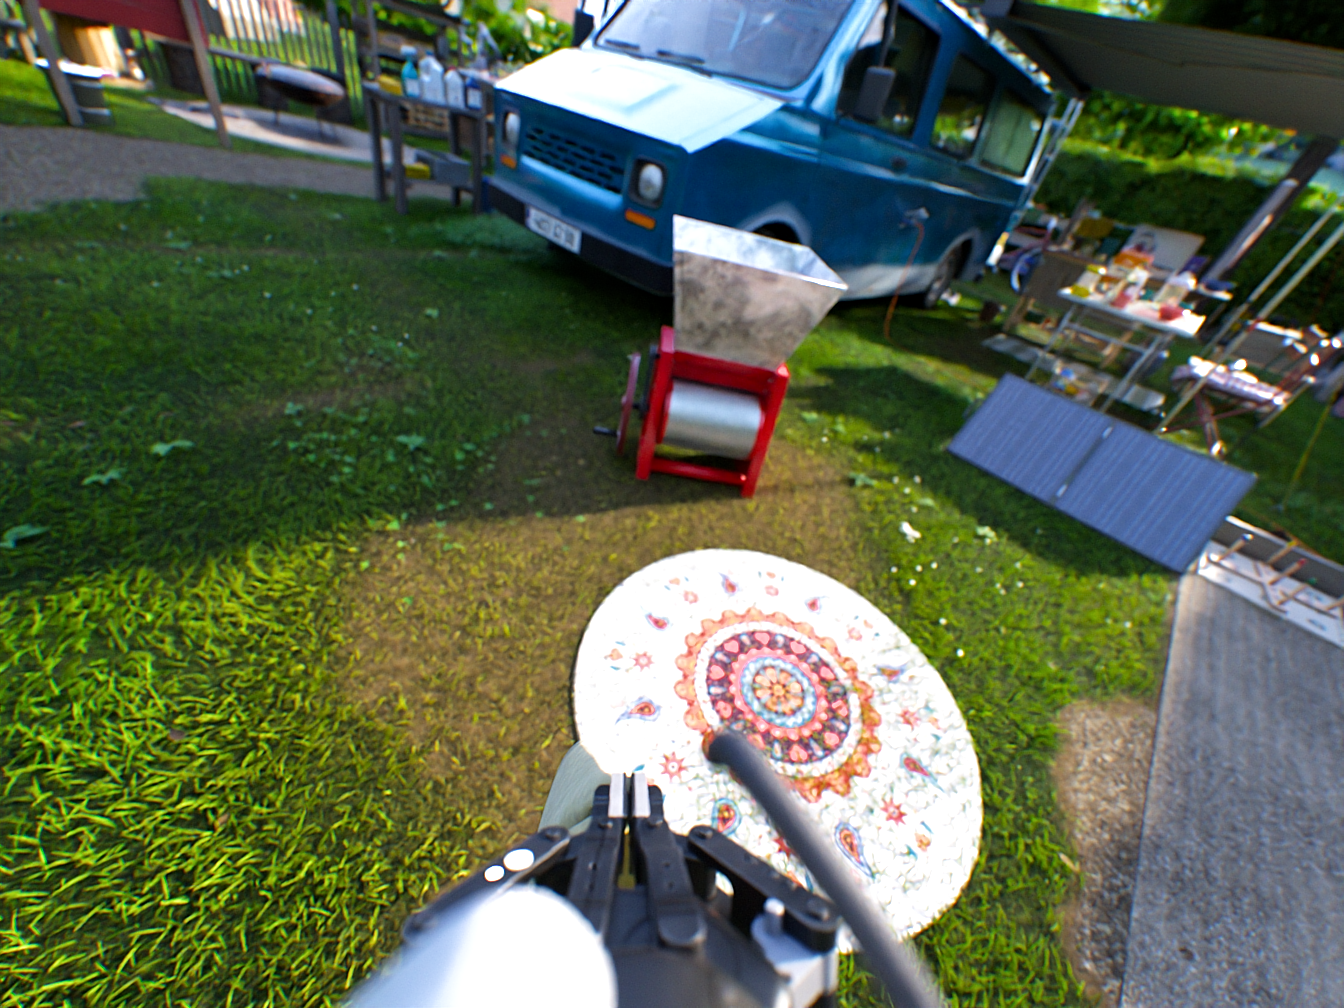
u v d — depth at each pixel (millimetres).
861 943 75
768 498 2010
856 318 4447
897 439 2656
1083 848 1180
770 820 80
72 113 3831
